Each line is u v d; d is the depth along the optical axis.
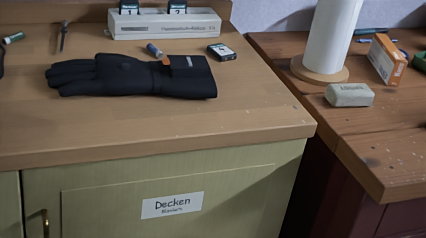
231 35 1.273
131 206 0.970
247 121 0.971
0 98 0.921
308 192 1.248
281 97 1.061
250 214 1.102
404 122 1.127
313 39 1.199
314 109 1.123
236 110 0.997
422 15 1.595
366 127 1.088
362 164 0.987
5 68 1.005
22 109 0.903
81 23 1.212
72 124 0.888
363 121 1.106
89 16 1.210
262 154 1.018
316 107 1.127
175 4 1.208
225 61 1.156
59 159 0.841
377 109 1.157
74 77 0.960
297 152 1.049
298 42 1.392
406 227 1.135
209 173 0.993
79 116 0.910
